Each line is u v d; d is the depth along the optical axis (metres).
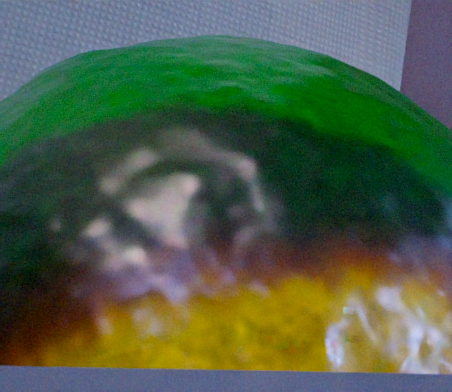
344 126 0.105
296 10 0.243
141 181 0.098
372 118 0.108
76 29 0.217
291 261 0.093
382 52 0.253
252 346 0.090
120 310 0.091
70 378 0.061
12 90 0.210
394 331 0.093
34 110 0.110
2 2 0.211
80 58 0.119
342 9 0.248
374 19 0.252
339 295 0.093
